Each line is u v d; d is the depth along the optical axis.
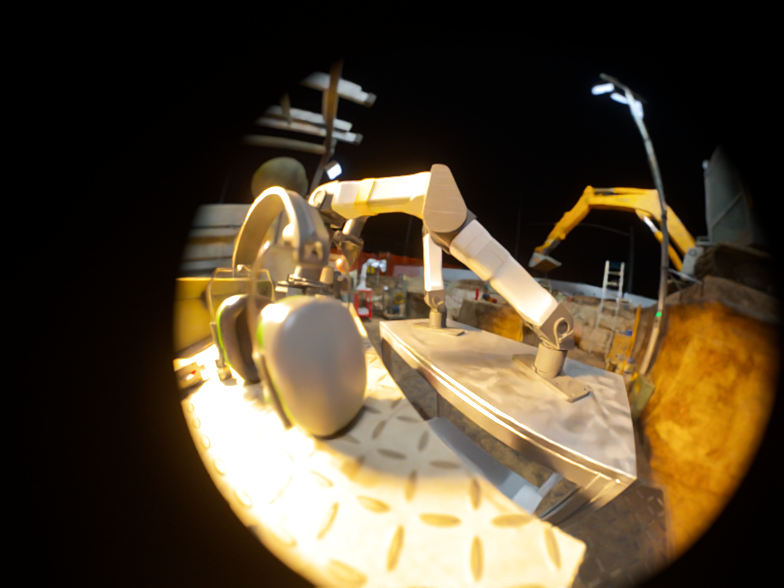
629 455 0.103
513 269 0.237
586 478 0.114
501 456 0.820
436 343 0.442
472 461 0.569
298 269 0.165
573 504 0.115
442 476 0.079
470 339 0.522
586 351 3.374
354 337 0.101
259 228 0.055
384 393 0.155
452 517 0.051
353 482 0.054
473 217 0.200
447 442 0.660
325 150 0.413
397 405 0.142
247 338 0.070
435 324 0.559
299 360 0.053
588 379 0.307
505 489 0.435
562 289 6.820
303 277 0.173
